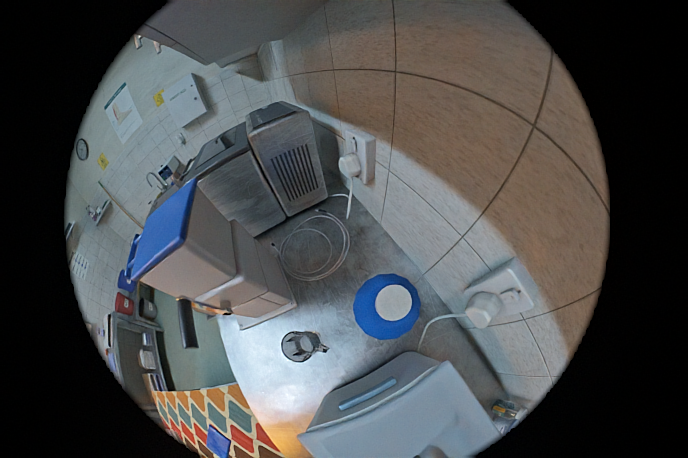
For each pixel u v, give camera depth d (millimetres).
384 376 193
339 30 177
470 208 182
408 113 202
